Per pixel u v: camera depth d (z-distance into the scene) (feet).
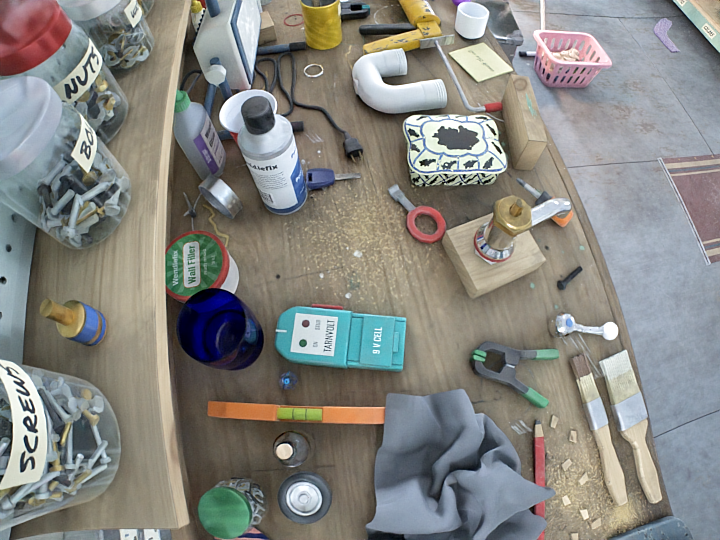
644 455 1.405
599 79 6.175
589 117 5.817
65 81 0.729
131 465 0.693
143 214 0.889
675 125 5.847
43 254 0.861
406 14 2.288
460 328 1.682
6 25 0.650
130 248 0.859
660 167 5.495
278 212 1.859
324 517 1.427
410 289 1.744
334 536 1.398
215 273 1.575
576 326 1.613
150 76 1.063
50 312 0.629
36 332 0.790
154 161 0.942
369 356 1.551
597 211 5.193
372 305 1.723
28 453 0.440
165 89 1.036
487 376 1.554
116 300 0.816
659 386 4.313
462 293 1.734
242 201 1.910
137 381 0.754
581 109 5.876
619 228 5.100
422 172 1.775
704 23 6.574
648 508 1.363
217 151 1.863
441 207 1.879
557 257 1.785
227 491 1.208
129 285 0.827
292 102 2.110
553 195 1.901
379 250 1.809
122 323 0.797
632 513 1.362
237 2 1.490
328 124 2.062
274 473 1.489
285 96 2.144
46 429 0.485
